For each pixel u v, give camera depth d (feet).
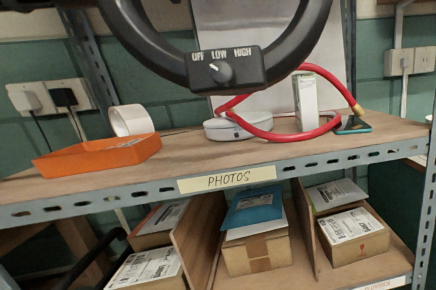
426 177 1.263
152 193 0.987
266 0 1.930
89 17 1.768
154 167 1.038
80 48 1.749
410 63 2.290
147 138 1.215
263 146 1.193
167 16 1.866
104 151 1.043
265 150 1.118
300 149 1.075
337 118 1.376
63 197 0.917
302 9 0.549
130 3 0.530
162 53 0.527
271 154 1.048
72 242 2.080
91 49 1.842
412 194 1.954
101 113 1.871
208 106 2.175
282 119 1.972
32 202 0.899
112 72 1.925
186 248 1.313
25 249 2.297
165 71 0.537
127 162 1.088
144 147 1.171
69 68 1.854
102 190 0.939
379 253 1.687
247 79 0.504
